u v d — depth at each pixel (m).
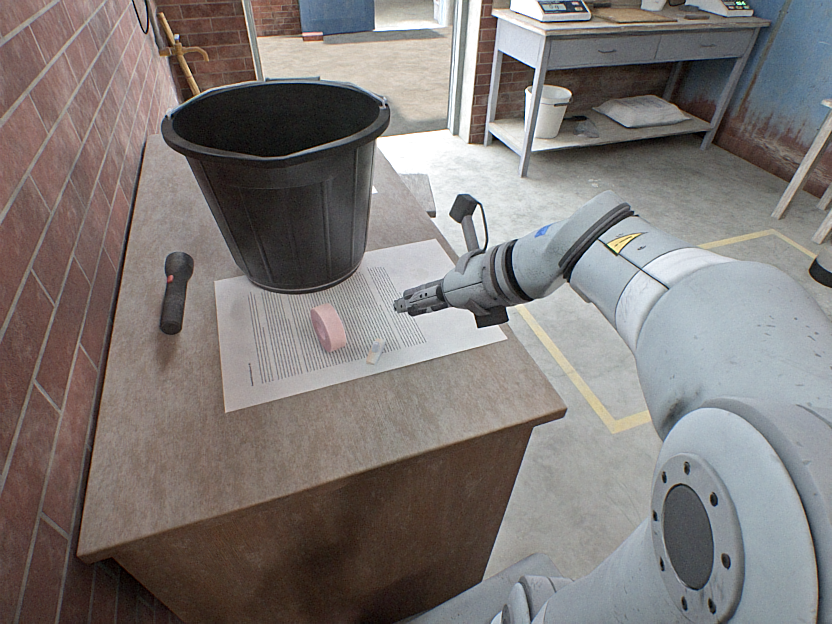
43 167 0.629
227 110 0.782
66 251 0.647
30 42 0.666
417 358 0.691
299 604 0.817
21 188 0.557
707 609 0.131
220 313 0.756
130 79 1.282
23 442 0.452
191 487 0.536
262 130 0.833
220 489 0.535
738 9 2.675
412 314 0.535
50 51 0.737
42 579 0.430
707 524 0.134
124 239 0.925
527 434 0.685
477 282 0.434
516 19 2.469
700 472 0.140
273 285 0.774
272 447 0.578
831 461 0.115
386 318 0.754
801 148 2.759
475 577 1.070
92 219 0.773
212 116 0.763
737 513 0.125
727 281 0.181
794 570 0.108
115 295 0.805
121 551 0.497
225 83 2.470
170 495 0.528
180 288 0.757
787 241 2.365
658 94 3.458
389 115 0.689
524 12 2.470
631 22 2.438
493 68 2.854
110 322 0.754
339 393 0.642
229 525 0.572
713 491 0.133
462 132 3.233
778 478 0.117
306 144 0.865
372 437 0.591
